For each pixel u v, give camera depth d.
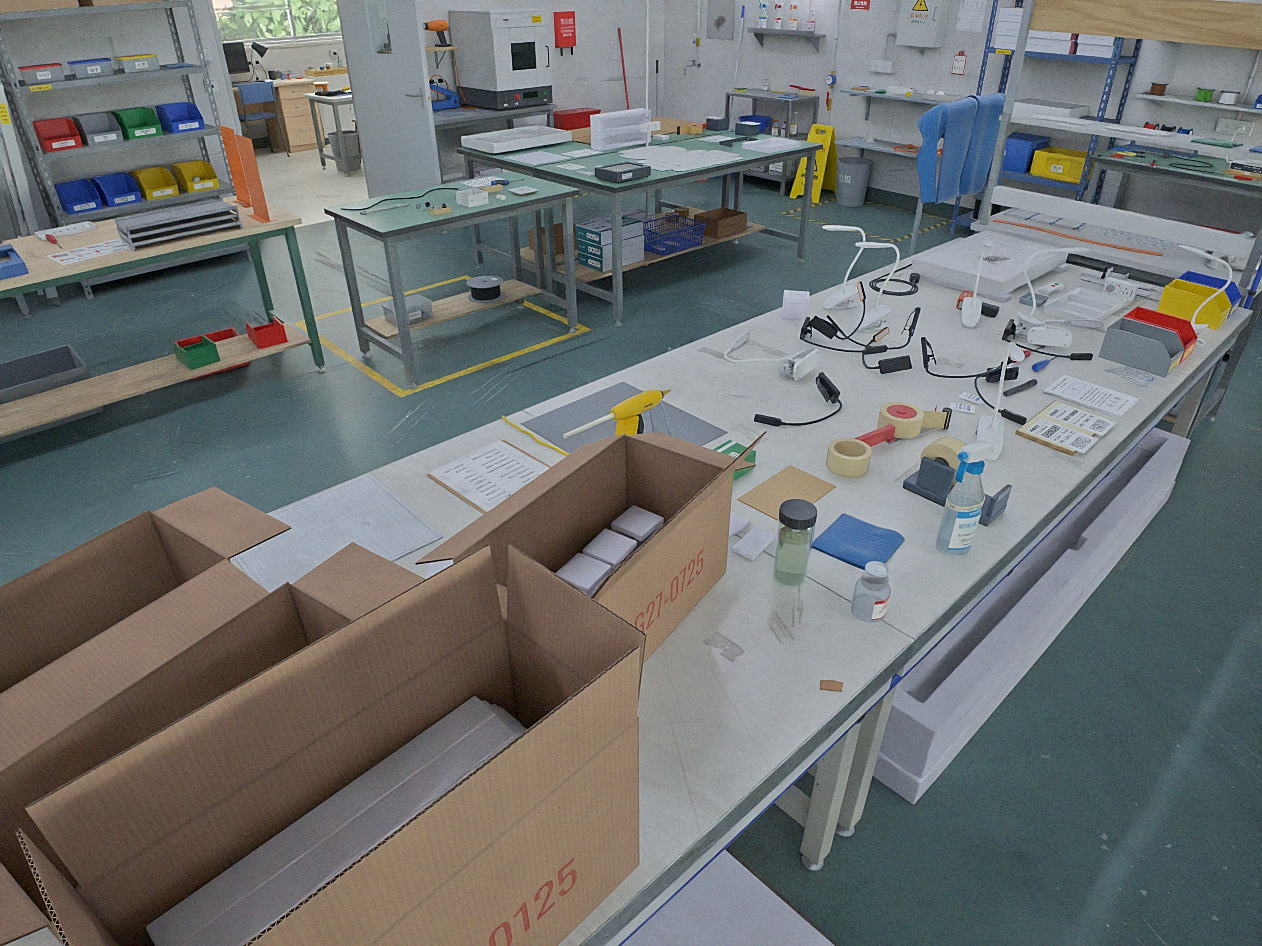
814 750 1.253
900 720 1.836
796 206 6.732
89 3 4.441
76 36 4.723
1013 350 1.734
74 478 3.159
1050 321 2.637
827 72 6.724
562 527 1.440
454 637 0.957
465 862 0.728
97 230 3.469
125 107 5.061
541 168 4.405
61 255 3.157
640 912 1.035
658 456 1.507
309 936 0.600
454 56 6.372
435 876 0.699
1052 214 3.204
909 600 1.477
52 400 3.346
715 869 1.611
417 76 5.462
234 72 8.562
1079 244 3.212
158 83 5.135
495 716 0.989
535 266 4.834
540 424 2.045
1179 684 2.220
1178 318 2.423
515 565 0.961
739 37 7.162
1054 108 5.201
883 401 2.154
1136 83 5.093
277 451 3.332
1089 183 4.918
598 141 4.807
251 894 0.790
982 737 2.078
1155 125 4.992
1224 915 1.653
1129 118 5.204
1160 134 2.898
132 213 5.342
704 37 7.516
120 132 4.736
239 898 0.785
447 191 3.962
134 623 1.088
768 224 6.250
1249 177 4.422
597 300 4.821
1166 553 2.729
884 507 1.732
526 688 1.055
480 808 0.709
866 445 1.863
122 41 4.900
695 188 7.280
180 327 4.517
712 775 1.158
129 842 0.722
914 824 1.865
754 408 2.120
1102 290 2.917
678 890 1.152
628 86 7.822
